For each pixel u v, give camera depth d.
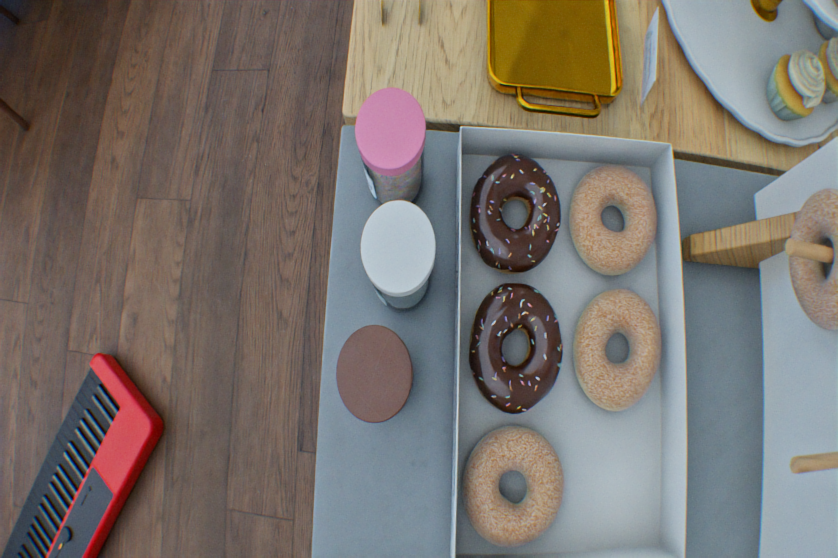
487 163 0.479
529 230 0.438
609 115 0.543
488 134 0.442
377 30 0.559
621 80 0.527
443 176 0.478
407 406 0.444
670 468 0.413
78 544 1.104
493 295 0.430
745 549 0.418
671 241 0.431
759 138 0.541
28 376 1.248
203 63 1.402
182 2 1.441
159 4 1.442
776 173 0.547
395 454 0.437
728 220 0.472
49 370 1.252
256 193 1.334
